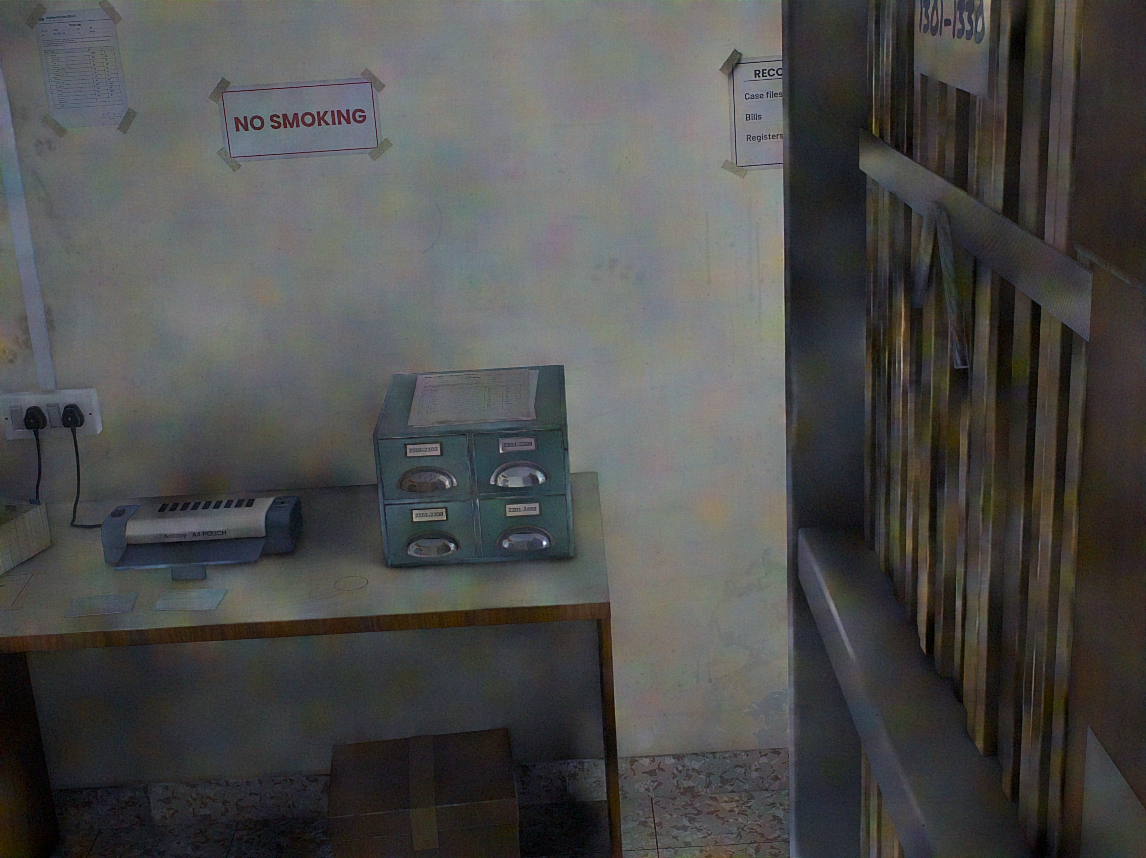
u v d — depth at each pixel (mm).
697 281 2960
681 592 3171
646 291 2965
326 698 3197
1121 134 241
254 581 2646
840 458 652
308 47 2806
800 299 630
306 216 2905
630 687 3239
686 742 3284
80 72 2811
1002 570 457
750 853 3100
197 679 3177
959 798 456
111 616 2541
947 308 465
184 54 2805
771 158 2886
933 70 477
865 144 586
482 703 3208
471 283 2953
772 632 3204
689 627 3197
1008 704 447
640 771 3293
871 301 600
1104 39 246
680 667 3226
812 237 621
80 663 3160
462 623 2497
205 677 3176
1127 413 254
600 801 3311
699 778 3301
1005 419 442
